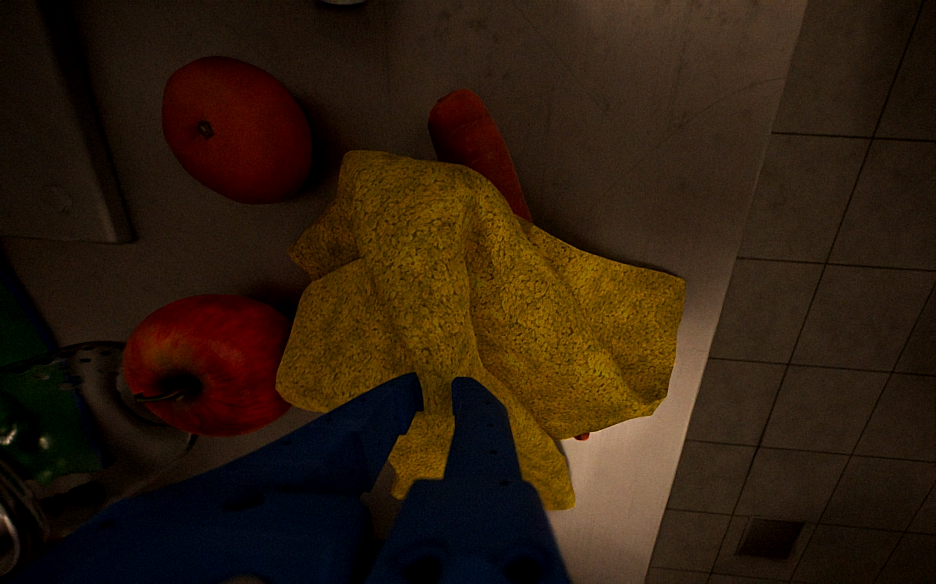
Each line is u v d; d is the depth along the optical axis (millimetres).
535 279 133
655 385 169
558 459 184
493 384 142
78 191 173
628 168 164
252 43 157
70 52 159
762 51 146
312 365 147
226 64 135
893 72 850
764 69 148
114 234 181
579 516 240
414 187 110
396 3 148
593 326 168
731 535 1384
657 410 207
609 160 163
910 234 971
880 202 949
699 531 1388
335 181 175
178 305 158
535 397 162
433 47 153
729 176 162
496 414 87
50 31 152
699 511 1353
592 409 159
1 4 148
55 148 167
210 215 185
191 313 155
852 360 1106
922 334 1063
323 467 69
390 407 95
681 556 1440
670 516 1371
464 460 71
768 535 1368
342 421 83
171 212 186
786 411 1182
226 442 238
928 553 1350
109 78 165
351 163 127
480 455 73
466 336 114
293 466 67
